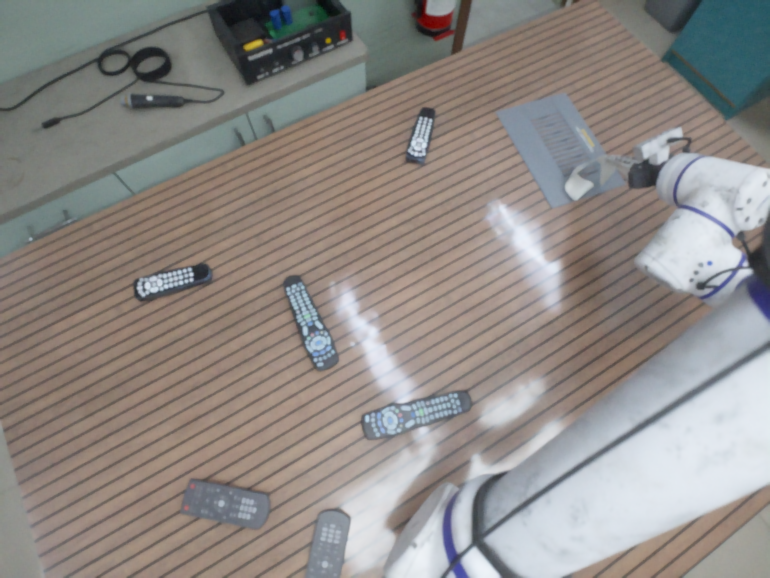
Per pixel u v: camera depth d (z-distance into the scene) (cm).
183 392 90.1
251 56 109.7
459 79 121.1
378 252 101.9
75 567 78.5
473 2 244.7
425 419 86.5
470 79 121.2
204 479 84.3
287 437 87.3
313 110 132.7
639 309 97.7
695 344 31.6
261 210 105.6
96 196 115.9
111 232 103.1
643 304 98.1
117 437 86.8
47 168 107.1
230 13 118.2
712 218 70.2
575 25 129.5
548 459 42.9
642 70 123.5
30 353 92.5
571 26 129.4
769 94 220.3
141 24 126.2
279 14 125.4
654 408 33.1
